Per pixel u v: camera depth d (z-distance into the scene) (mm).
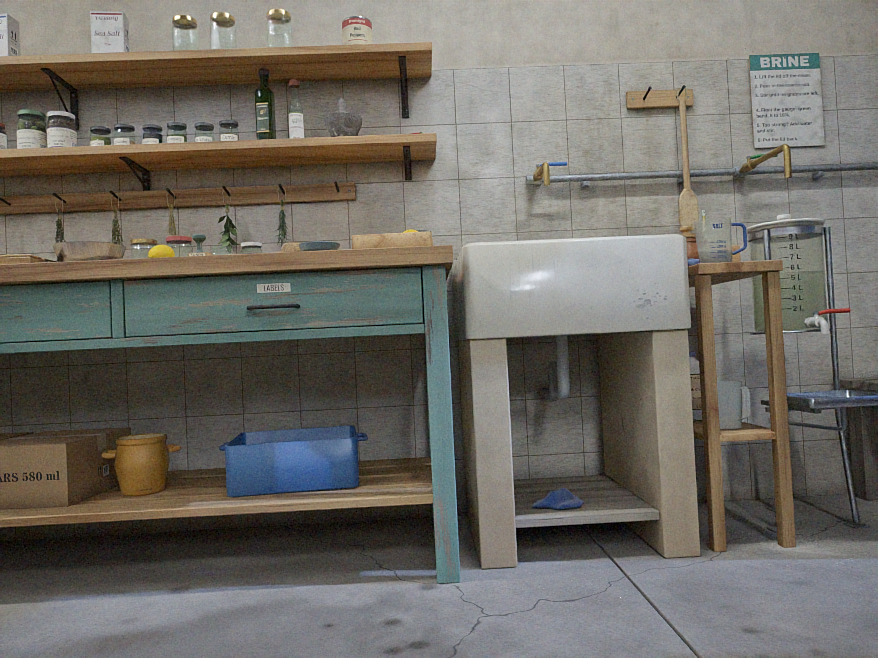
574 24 2436
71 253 1766
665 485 1820
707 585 1611
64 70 2208
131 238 2366
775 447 1876
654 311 1810
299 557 1987
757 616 1422
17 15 2374
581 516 1831
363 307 1726
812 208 2445
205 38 2393
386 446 2376
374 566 1871
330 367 2376
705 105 2441
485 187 2409
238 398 2364
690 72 2443
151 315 1709
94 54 2153
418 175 2403
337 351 2378
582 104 2427
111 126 2373
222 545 2152
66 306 1703
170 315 1711
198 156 2223
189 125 2381
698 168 2435
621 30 2441
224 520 2352
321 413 2371
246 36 2398
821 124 2443
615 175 2382
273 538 2205
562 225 2414
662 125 2435
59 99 2369
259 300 1719
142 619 1569
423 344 2389
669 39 2445
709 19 2451
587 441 2398
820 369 2431
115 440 1918
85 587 1812
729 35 2451
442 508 1710
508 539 1803
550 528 2166
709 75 2445
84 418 2345
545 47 2430
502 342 1816
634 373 2002
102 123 2372
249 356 2368
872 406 1874
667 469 1821
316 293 1724
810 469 2421
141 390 2354
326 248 1746
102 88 2368
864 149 2456
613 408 2243
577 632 1387
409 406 2382
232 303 1716
